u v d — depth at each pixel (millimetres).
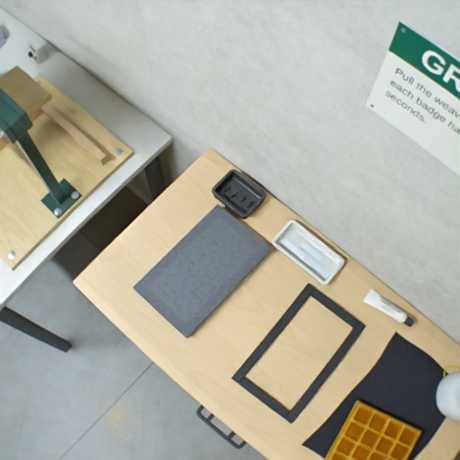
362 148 785
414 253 904
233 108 988
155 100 1237
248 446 1729
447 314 978
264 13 696
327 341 1031
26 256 1182
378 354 1021
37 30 1478
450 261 831
